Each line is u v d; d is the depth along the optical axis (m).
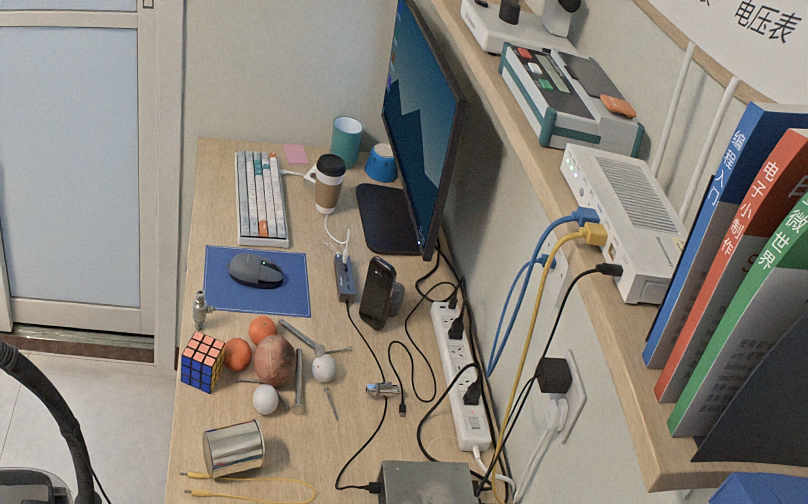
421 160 1.256
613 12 0.720
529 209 1.043
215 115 1.705
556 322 0.554
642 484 0.624
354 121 1.610
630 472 0.657
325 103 1.645
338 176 1.424
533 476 0.949
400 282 1.342
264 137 1.721
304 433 1.095
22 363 1.078
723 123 0.502
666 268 0.484
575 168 0.605
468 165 1.355
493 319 1.186
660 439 0.398
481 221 1.272
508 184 1.137
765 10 0.449
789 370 0.319
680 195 0.585
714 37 0.504
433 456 1.050
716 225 0.363
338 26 1.529
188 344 1.154
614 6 0.715
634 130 0.638
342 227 1.466
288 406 1.123
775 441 0.357
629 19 0.679
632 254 0.497
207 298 1.314
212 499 1.015
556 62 0.754
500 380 1.130
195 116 1.713
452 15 0.935
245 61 1.613
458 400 1.090
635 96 0.682
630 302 0.497
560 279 0.890
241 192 1.505
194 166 1.795
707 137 0.485
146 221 2.048
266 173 1.560
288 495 1.015
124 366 2.222
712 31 0.506
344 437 1.086
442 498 0.936
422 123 1.251
